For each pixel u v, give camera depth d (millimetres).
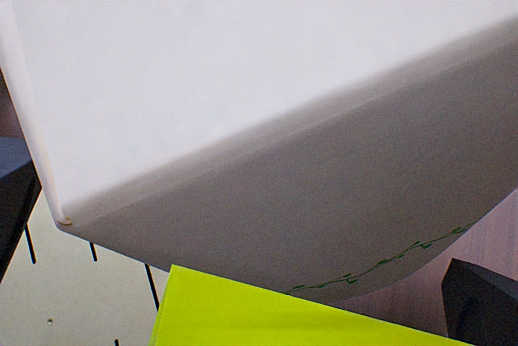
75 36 99
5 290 242
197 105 100
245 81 100
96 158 98
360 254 161
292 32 102
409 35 103
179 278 57
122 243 109
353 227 144
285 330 55
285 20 102
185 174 100
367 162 121
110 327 238
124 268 242
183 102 99
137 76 99
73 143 98
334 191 125
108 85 99
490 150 140
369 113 106
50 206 100
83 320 239
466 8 104
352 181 125
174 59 100
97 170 98
